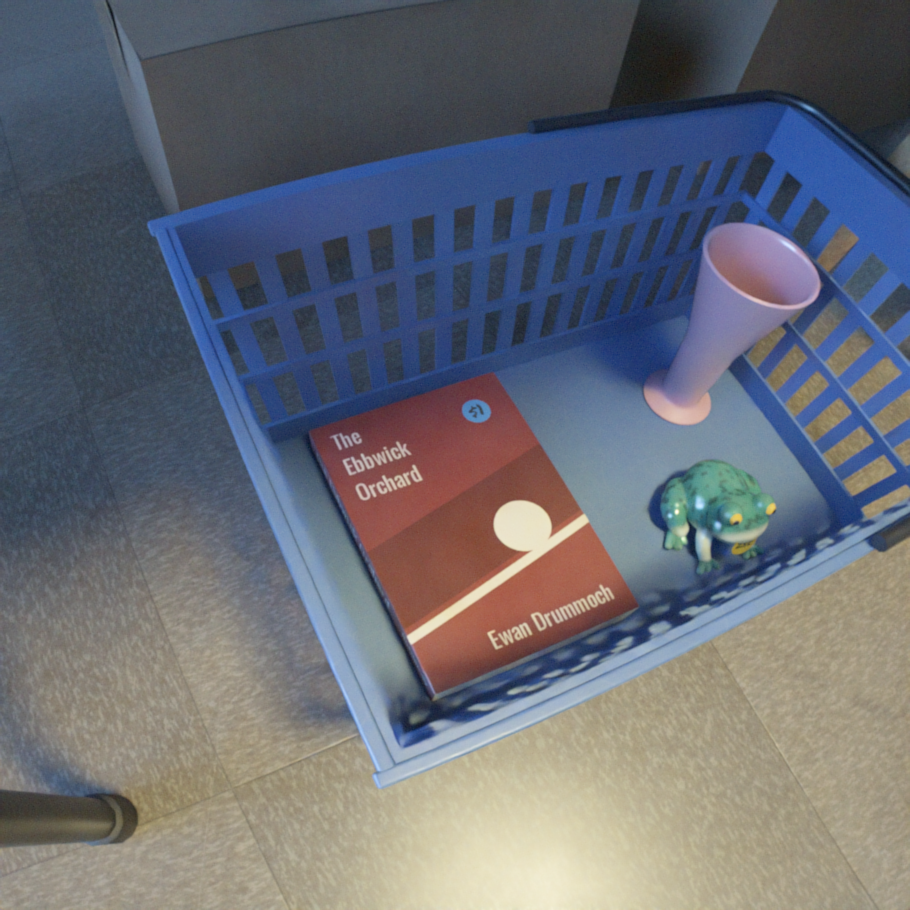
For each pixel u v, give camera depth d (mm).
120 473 476
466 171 346
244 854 366
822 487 463
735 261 404
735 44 519
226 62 373
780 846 362
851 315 397
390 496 436
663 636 222
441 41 412
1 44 776
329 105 429
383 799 381
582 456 479
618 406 499
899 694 402
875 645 418
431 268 399
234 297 365
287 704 406
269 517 242
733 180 425
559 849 366
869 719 395
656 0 562
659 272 570
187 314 285
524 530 426
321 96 420
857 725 393
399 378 513
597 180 386
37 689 407
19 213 608
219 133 417
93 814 315
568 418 493
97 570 443
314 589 230
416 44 408
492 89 465
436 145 497
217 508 464
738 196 438
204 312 285
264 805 379
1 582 439
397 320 539
